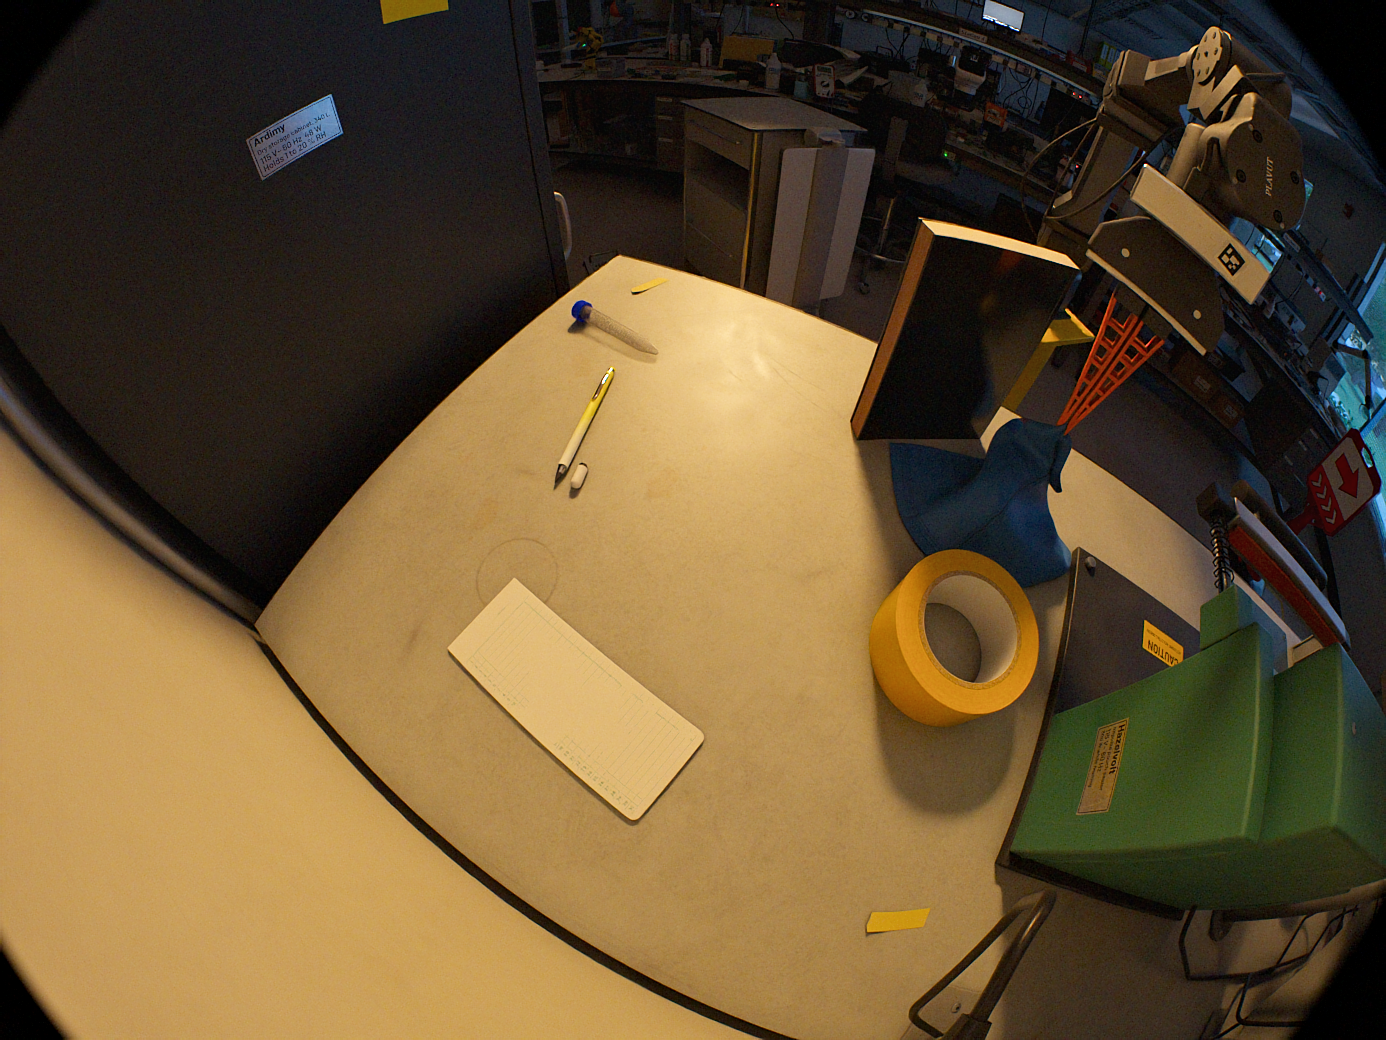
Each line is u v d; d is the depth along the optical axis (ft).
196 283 0.693
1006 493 1.116
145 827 0.240
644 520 1.276
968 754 0.962
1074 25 5.608
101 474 0.734
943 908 0.784
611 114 10.553
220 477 1.003
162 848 0.242
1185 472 5.184
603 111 10.230
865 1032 0.642
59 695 0.223
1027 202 10.364
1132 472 5.121
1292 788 0.212
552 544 1.243
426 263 1.345
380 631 1.119
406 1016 0.314
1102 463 5.173
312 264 0.985
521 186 1.490
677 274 1.848
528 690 1.050
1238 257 0.335
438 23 0.773
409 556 1.226
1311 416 2.802
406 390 1.557
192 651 0.690
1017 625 0.947
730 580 1.194
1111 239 0.616
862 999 0.690
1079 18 6.021
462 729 1.009
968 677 1.055
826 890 0.834
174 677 0.548
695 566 1.212
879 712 1.027
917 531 1.247
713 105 3.841
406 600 1.163
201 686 0.623
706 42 5.922
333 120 0.759
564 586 1.187
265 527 1.222
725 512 1.287
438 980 0.428
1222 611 0.490
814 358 1.590
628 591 1.181
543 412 1.468
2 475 0.239
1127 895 0.668
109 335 0.519
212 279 0.730
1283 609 3.845
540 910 0.814
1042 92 8.464
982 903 0.775
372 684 1.049
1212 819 0.320
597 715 1.025
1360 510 1.718
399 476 1.359
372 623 1.129
